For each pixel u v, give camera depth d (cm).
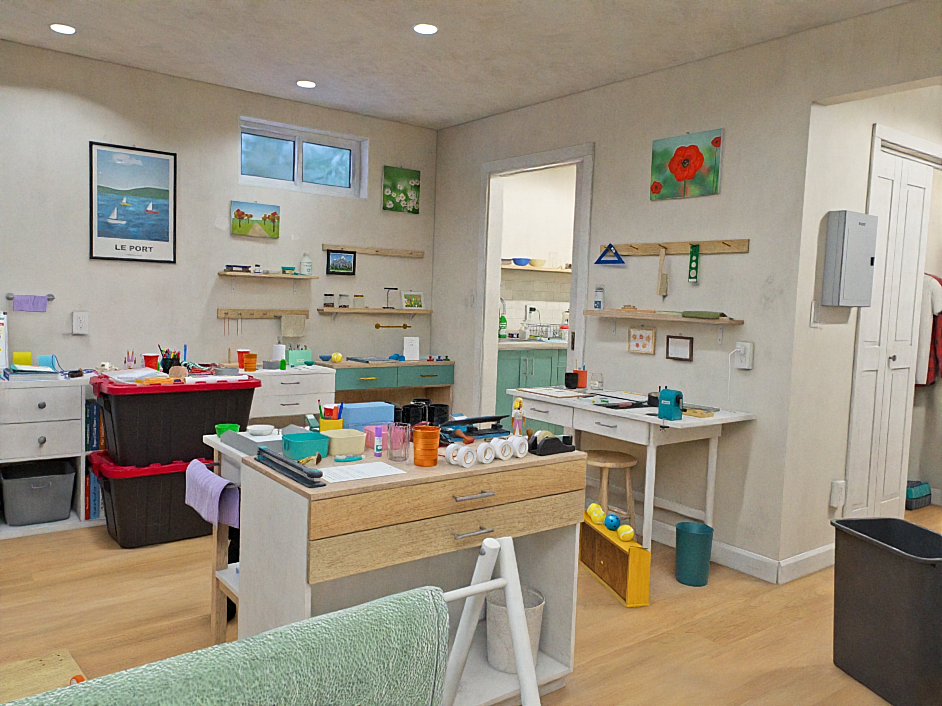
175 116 422.9
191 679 48.7
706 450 357.6
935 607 224.7
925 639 225.2
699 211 358.7
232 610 273.6
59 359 397.3
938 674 227.9
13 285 382.1
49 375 357.3
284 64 390.3
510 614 66.5
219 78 422.1
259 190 455.8
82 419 365.9
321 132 483.2
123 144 407.7
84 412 366.1
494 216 489.4
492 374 499.5
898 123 363.7
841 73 304.8
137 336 419.9
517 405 243.9
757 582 330.4
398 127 511.9
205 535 364.4
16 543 346.1
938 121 390.4
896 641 231.0
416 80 409.6
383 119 504.3
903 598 227.7
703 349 358.0
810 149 317.3
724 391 349.3
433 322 539.4
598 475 413.4
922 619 224.2
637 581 298.3
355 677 56.2
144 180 414.5
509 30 327.3
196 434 354.5
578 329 421.5
